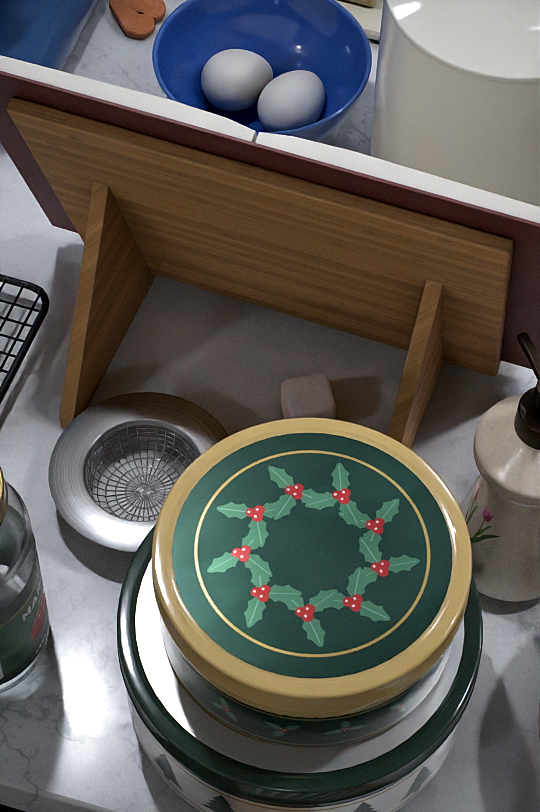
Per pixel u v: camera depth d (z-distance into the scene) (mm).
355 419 1023
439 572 798
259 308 1071
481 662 930
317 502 819
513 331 963
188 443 1011
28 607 862
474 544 922
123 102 842
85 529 945
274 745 818
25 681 918
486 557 920
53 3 1170
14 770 889
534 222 799
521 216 804
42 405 1024
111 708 910
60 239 1101
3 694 914
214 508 816
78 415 990
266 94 1123
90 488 978
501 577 925
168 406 995
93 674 922
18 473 996
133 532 945
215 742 818
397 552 803
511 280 882
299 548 804
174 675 838
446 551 804
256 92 1139
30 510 981
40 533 972
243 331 1060
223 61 1129
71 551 966
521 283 881
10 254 1093
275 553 802
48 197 1024
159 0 1221
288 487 823
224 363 1045
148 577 870
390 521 813
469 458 1008
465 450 1012
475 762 896
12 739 899
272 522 812
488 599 953
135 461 1002
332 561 800
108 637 935
